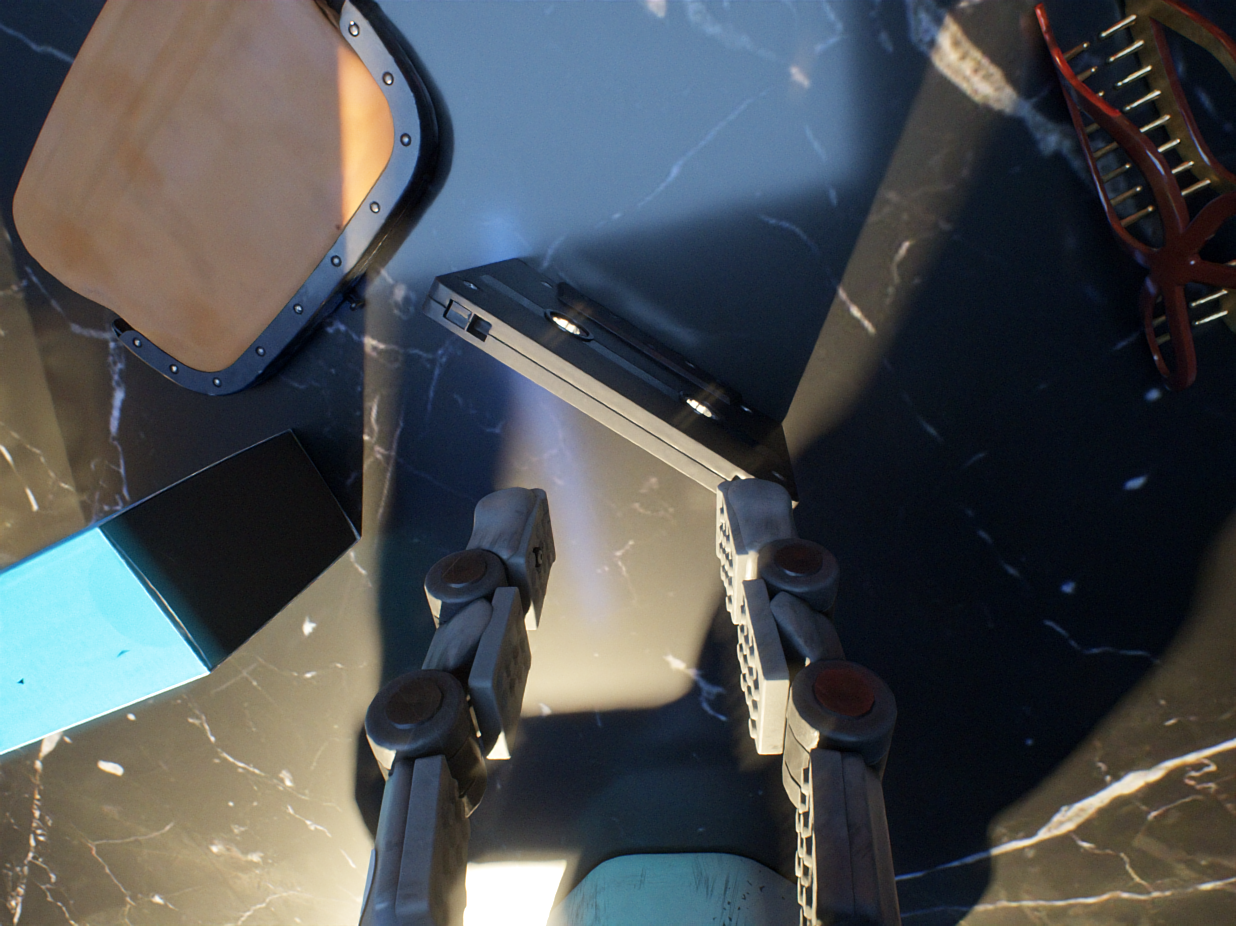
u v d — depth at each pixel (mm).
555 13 186
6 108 219
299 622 278
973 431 210
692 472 160
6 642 191
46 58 211
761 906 268
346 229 204
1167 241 158
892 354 205
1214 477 205
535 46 190
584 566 248
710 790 278
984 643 236
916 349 204
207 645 185
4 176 227
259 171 202
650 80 189
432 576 110
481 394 230
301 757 306
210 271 215
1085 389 201
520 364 157
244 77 192
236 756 312
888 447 216
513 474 239
